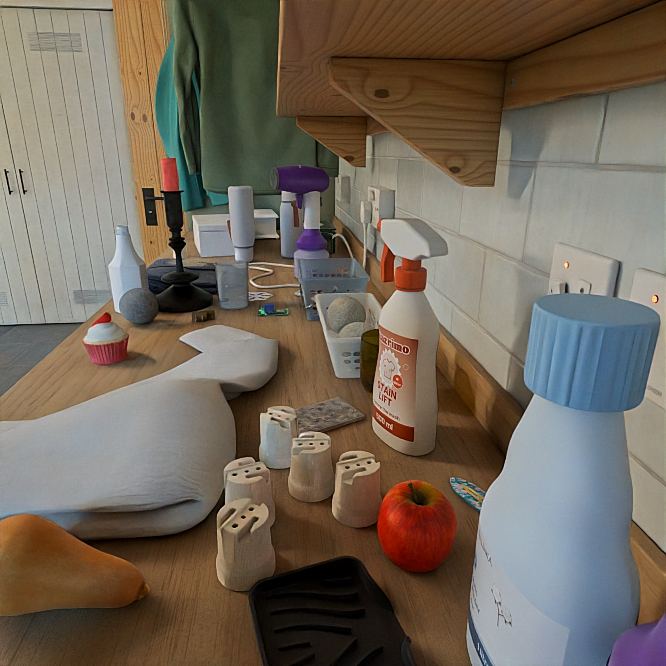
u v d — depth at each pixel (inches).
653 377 13.56
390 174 45.33
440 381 29.62
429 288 34.79
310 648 13.34
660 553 13.71
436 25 14.81
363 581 15.33
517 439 11.05
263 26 58.09
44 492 17.55
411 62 19.92
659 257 13.67
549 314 9.19
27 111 133.18
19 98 132.00
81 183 140.44
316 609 14.37
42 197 140.51
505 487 11.41
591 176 16.48
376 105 20.30
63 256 146.34
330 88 29.23
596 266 15.82
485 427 24.32
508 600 10.85
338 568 15.74
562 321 8.95
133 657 13.37
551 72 17.18
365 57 19.74
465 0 12.39
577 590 9.52
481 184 21.83
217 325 36.87
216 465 19.43
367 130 51.34
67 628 14.19
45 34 127.99
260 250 69.40
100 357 31.65
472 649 12.98
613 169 15.48
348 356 29.68
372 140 53.26
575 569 9.59
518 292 21.82
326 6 12.92
